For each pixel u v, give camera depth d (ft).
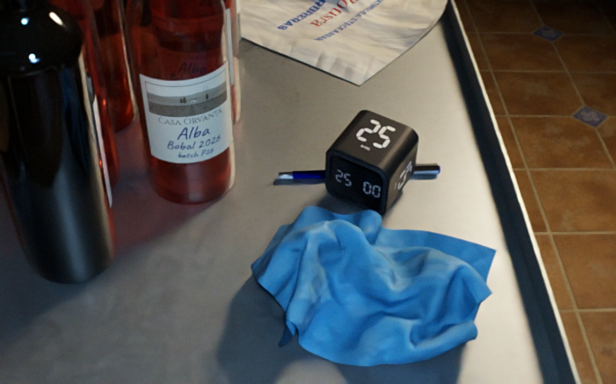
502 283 2.014
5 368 1.789
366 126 2.169
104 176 1.882
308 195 2.275
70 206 1.812
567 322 4.954
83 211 1.847
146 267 2.049
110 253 2.018
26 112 1.604
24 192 1.769
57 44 1.562
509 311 1.941
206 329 1.892
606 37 7.821
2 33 1.529
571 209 5.791
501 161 2.319
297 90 2.696
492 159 2.412
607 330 4.900
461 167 2.380
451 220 2.198
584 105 6.864
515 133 6.525
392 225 2.180
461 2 8.339
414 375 1.793
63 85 1.605
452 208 2.236
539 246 5.487
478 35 7.796
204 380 1.777
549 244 5.503
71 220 1.841
